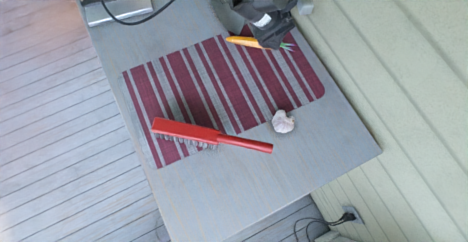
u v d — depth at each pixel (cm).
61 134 156.3
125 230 140.5
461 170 50.2
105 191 146.5
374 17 52.3
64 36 176.9
